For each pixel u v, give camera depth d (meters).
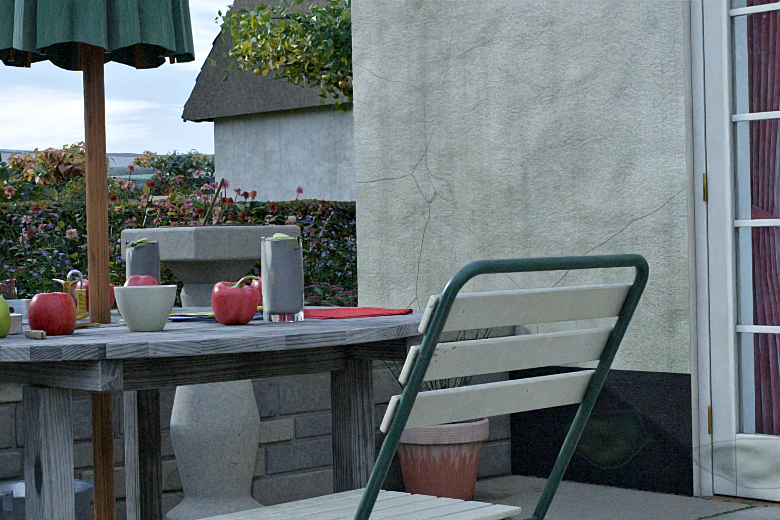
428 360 1.888
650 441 5.205
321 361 2.715
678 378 5.115
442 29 5.866
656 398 5.182
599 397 5.359
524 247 5.594
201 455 4.140
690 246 5.084
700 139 5.069
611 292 2.134
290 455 4.963
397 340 2.656
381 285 6.150
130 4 2.664
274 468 4.919
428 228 5.949
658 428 5.179
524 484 5.417
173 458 4.666
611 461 5.328
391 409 1.920
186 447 4.153
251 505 4.207
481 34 5.720
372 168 6.170
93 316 2.798
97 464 2.801
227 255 4.061
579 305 2.095
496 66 5.670
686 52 5.076
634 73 5.215
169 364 2.500
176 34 2.747
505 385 2.068
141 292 2.463
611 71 5.285
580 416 2.222
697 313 5.096
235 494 4.182
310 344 2.370
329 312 2.915
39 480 2.335
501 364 2.035
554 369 5.504
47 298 2.434
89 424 4.458
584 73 5.371
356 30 6.217
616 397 5.305
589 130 5.362
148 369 2.473
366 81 6.182
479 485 5.419
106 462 2.801
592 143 5.354
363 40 6.188
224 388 4.153
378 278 6.161
